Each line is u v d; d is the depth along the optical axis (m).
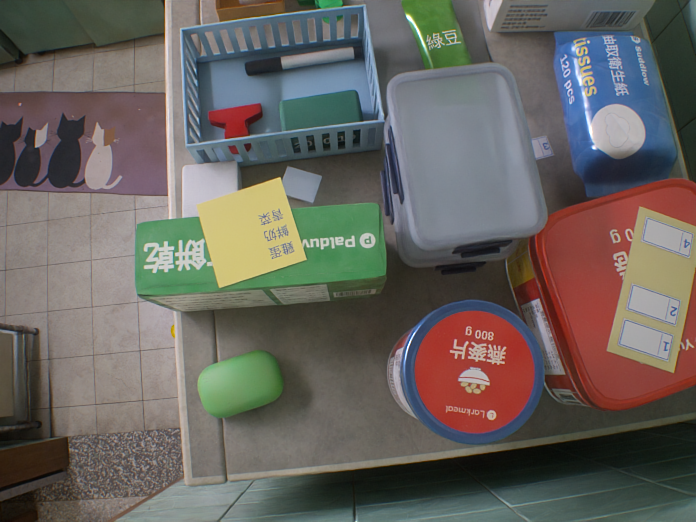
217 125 0.606
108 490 2.110
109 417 2.168
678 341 0.464
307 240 0.457
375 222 0.460
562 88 0.581
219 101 0.615
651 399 0.455
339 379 0.557
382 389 0.555
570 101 0.566
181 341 0.564
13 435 2.149
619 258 0.480
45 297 2.265
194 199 0.569
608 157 0.534
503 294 0.574
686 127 0.752
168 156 0.606
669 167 0.553
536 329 0.534
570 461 0.686
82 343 2.227
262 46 0.612
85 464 2.129
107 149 2.394
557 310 0.471
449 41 0.606
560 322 0.469
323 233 0.459
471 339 0.395
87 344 2.226
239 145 0.547
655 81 0.548
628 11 0.599
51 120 2.424
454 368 0.391
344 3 0.644
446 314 0.398
